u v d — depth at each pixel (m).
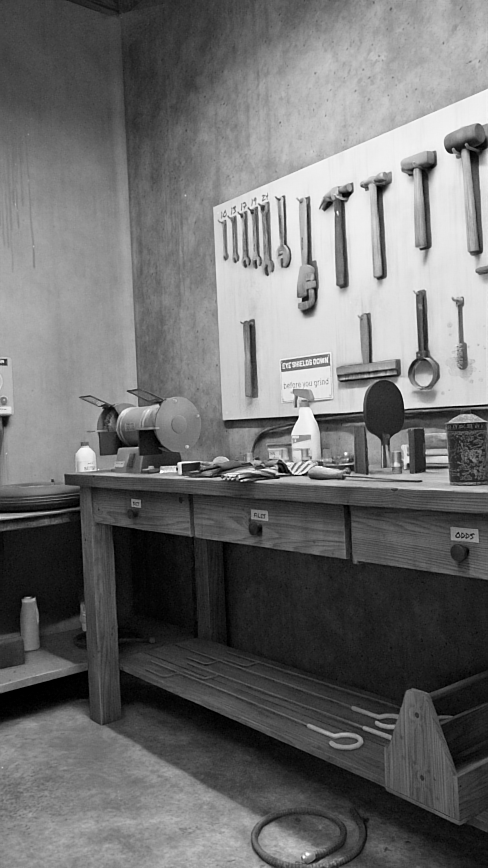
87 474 2.534
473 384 2.083
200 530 2.104
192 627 3.240
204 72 3.013
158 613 3.451
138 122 3.412
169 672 2.551
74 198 3.329
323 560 2.599
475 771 1.544
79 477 2.577
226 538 2.012
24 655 2.784
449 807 1.526
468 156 2.023
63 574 3.258
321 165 2.502
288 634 2.757
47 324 3.234
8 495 2.688
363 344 2.360
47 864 1.782
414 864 1.717
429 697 1.569
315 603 2.639
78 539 3.307
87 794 2.121
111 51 3.466
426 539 1.499
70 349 3.302
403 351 2.268
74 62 3.343
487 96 2.013
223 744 2.417
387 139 2.282
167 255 3.273
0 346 3.098
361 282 2.386
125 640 2.954
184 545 3.262
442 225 2.141
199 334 3.112
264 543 1.890
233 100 2.878
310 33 2.544
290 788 2.103
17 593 3.123
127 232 3.501
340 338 2.467
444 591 2.211
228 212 2.898
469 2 2.066
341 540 1.681
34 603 2.969
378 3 2.313
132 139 3.458
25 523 2.625
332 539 1.703
